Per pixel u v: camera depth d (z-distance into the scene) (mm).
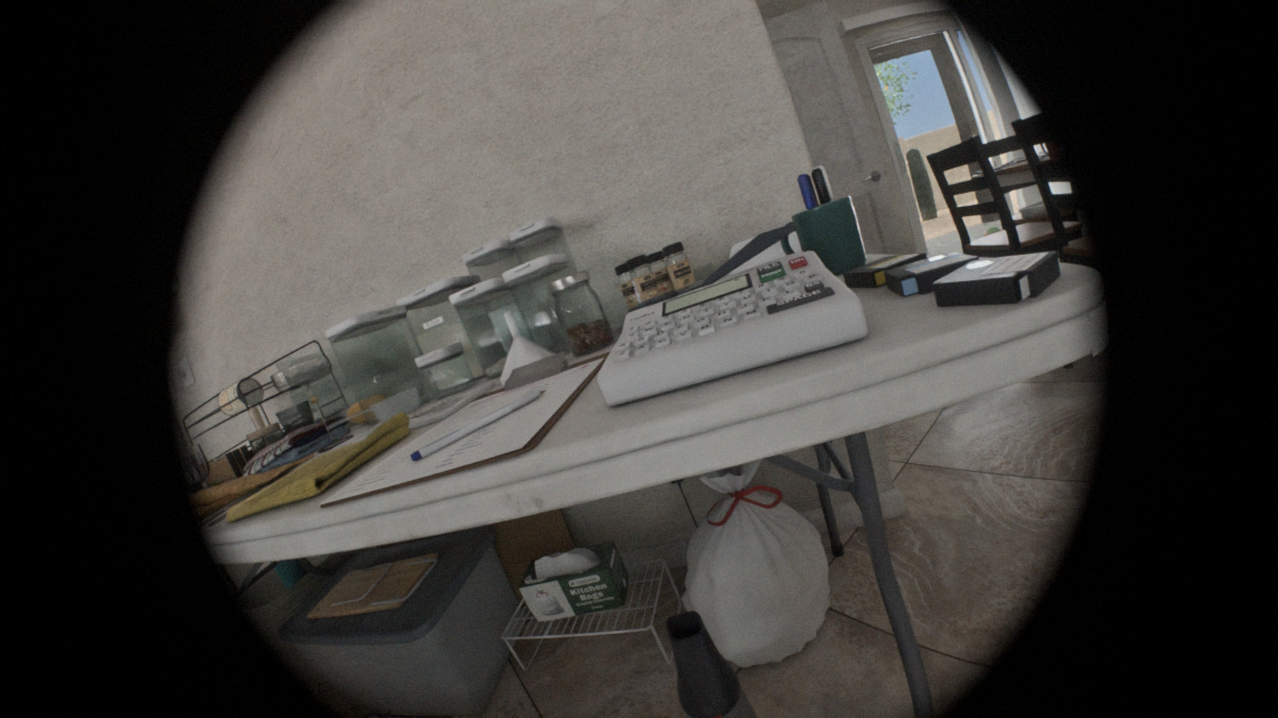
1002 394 1355
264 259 1165
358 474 411
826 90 2238
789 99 859
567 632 1073
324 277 1143
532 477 281
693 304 372
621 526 1192
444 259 1071
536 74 921
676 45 863
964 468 1101
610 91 909
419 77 960
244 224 1148
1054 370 1333
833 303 257
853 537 1040
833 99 2245
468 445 347
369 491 313
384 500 308
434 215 1045
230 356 1290
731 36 841
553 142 956
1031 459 1003
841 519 1070
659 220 965
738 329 278
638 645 955
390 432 505
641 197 958
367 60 966
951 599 751
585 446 268
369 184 1051
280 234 1134
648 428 258
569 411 355
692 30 849
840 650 756
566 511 1208
